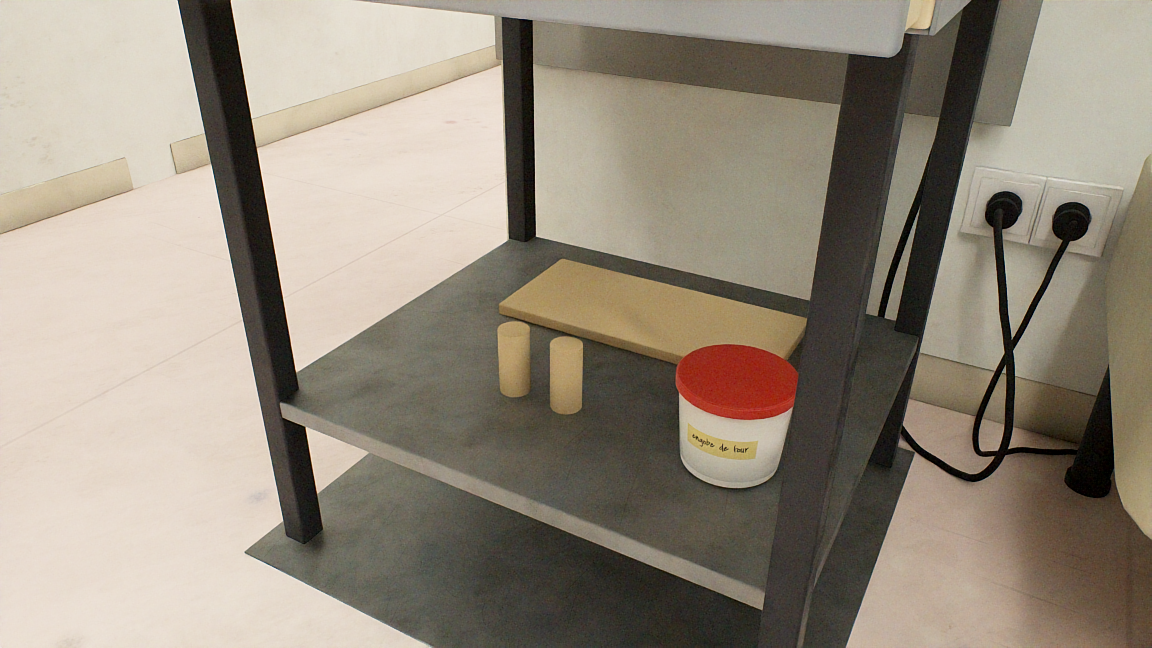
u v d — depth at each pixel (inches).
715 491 29.27
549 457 30.85
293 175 79.50
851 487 29.50
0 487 40.79
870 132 18.32
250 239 30.62
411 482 41.00
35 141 67.87
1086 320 41.56
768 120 45.22
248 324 32.59
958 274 43.65
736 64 43.47
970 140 40.79
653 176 49.99
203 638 33.07
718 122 46.64
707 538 27.27
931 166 35.35
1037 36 37.73
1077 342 42.18
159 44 74.98
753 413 27.40
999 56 37.58
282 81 87.62
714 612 34.12
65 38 67.98
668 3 15.48
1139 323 28.00
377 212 71.57
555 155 52.76
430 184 77.58
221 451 43.24
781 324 38.43
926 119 41.36
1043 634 33.44
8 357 51.09
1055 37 37.42
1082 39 36.98
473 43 113.77
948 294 44.32
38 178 68.75
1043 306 42.27
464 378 35.42
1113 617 34.21
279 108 88.11
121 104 73.28
